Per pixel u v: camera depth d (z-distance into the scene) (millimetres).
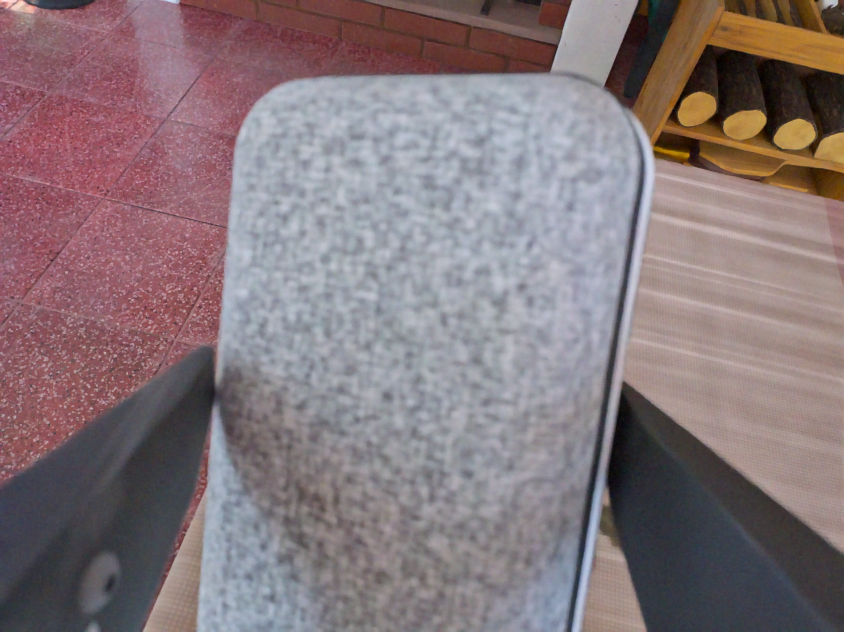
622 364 90
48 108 1478
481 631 79
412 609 82
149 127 1482
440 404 78
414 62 1796
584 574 93
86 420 1024
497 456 76
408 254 79
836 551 66
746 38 1242
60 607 58
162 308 1175
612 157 74
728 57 1506
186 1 1812
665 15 1618
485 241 75
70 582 59
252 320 91
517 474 76
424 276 78
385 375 81
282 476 90
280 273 88
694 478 76
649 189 85
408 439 80
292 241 87
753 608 66
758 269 321
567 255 73
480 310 76
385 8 1720
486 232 75
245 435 93
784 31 1217
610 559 221
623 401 94
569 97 73
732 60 1490
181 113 1527
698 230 332
